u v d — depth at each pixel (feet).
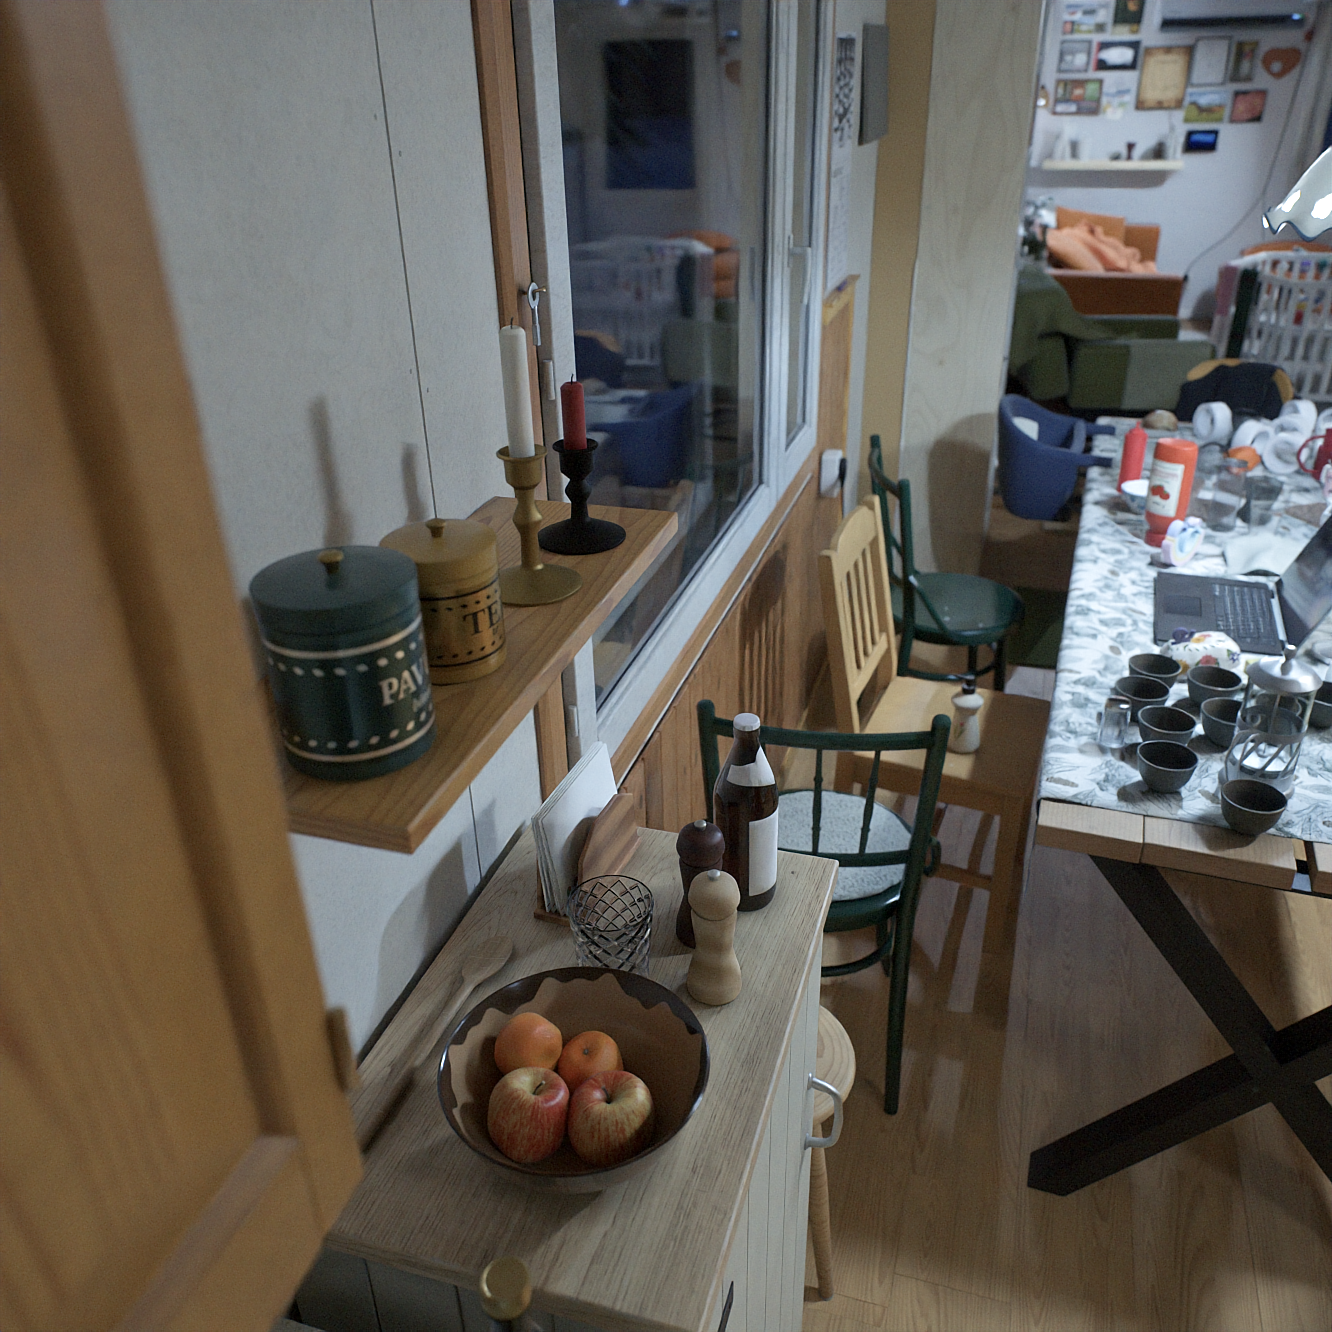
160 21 2.374
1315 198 6.019
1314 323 20.147
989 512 15.963
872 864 6.560
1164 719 6.516
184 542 1.105
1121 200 27.242
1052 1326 6.110
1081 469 18.280
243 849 1.254
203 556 1.133
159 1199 1.207
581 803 4.238
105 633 1.056
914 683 9.215
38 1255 1.038
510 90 3.781
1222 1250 6.472
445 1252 3.035
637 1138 3.134
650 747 6.327
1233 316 21.082
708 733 6.264
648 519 3.890
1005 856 8.163
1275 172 26.089
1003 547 15.530
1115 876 5.911
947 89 11.239
